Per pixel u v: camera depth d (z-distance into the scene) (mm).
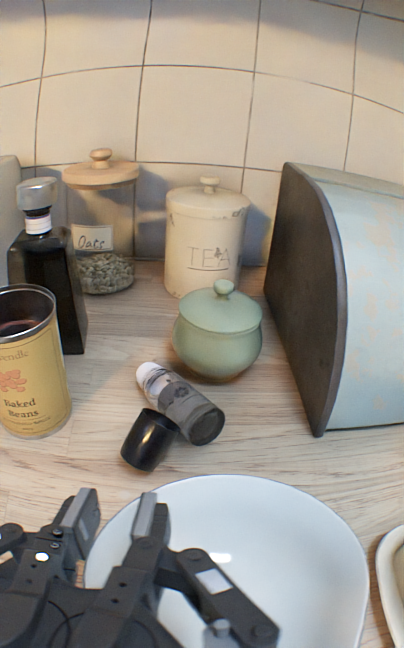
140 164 507
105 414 333
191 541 222
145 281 536
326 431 336
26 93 414
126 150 492
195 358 350
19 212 420
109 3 347
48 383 281
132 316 463
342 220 321
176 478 286
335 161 514
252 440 324
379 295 302
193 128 481
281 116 474
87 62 402
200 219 433
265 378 391
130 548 124
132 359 399
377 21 369
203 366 351
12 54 370
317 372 329
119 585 97
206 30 387
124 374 379
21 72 390
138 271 559
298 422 344
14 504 240
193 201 436
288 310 420
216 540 225
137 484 277
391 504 265
